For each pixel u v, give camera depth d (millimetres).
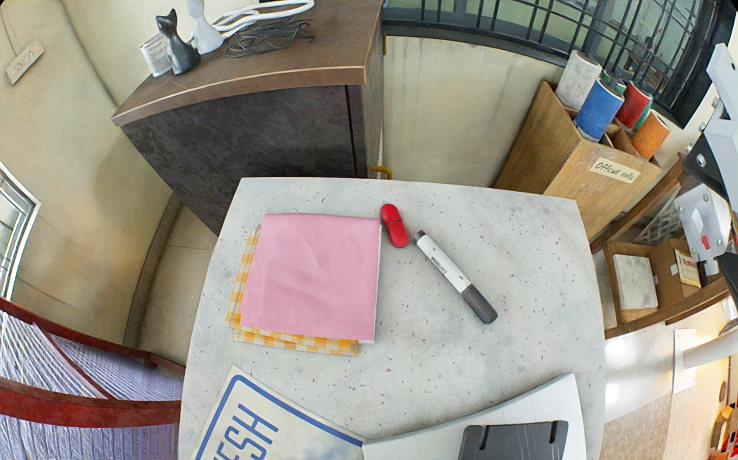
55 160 487
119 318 892
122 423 227
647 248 934
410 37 610
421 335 272
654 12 1210
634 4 1386
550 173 646
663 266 769
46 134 407
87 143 645
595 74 443
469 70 676
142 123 310
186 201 529
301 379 254
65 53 346
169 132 336
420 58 669
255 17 353
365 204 353
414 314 283
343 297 281
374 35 311
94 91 597
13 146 246
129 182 953
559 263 299
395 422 230
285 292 288
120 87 681
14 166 273
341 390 248
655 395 666
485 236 323
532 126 732
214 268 318
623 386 760
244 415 232
